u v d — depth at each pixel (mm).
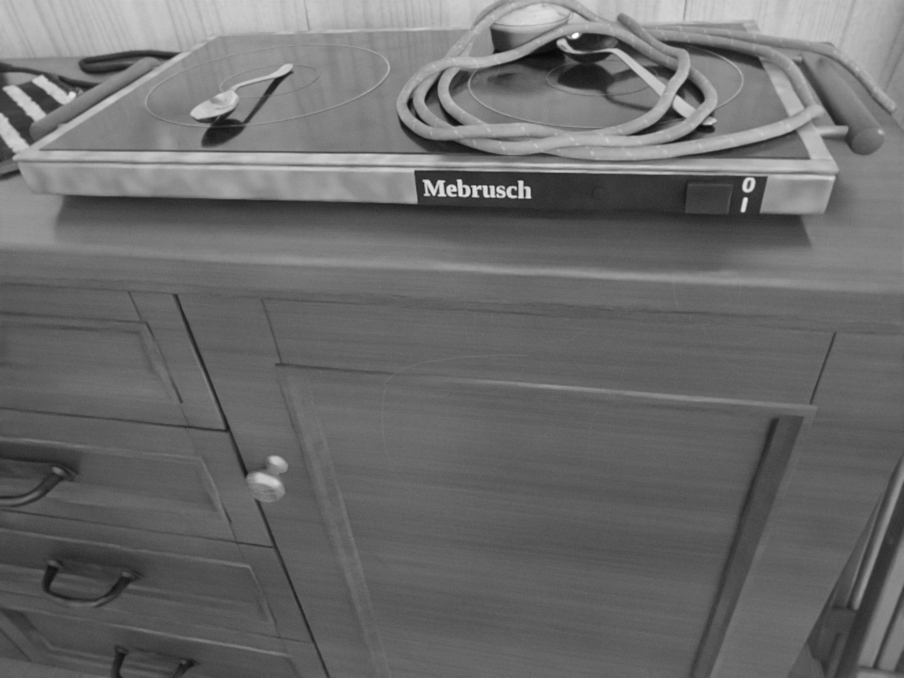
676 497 510
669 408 449
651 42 530
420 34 622
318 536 628
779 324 378
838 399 414
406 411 509
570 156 389
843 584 888
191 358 507
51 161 456
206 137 459
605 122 428
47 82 706
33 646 954
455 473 544
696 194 377
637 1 679
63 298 493
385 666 784
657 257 375
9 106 646
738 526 517
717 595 578
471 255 391
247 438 555
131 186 455
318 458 556
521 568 610
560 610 642
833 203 407
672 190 382
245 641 808
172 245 427
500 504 558
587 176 387
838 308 353
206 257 417
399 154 415
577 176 388
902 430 419
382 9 732
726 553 541
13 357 562
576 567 593
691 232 393
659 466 493
